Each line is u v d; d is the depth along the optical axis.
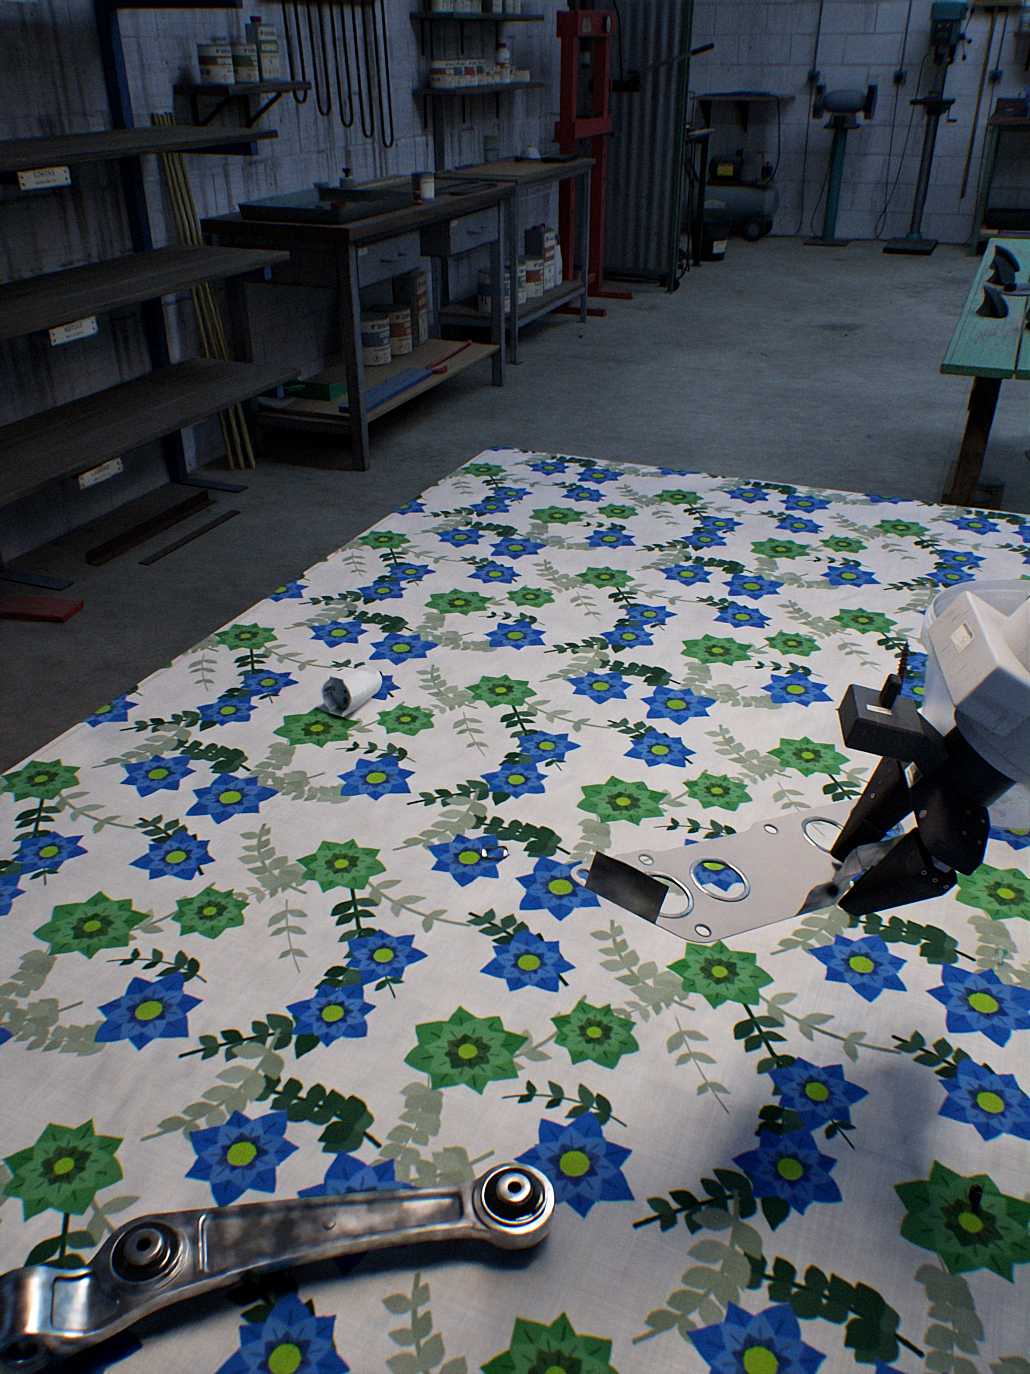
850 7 8.610
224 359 4.213
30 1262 0.764
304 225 3.944
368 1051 0.918
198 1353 0.710
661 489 2.057
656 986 0.980
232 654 1.511
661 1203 0.799
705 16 8.992
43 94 3.422
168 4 3.450
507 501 2.007
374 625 1.584
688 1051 0.917
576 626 1.580
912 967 1.000
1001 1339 0.717
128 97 3.672
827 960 1.007
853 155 9.033
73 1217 0.792
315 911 1.065
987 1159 0.830
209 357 4.192
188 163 4.050
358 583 1.707
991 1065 0.905
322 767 1.276
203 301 4.116
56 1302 0.702
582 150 7.203
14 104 3.335
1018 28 8.290
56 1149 0.840
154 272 3.501
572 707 1.388
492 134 6.220
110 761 1.288
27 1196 0.806
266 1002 0.965
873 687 1.429
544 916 1.058
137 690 1.428
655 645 1.529
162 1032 0.937
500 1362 0.704
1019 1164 0.826
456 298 6.174
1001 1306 0.735
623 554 1.799
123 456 4.011
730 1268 0.757
